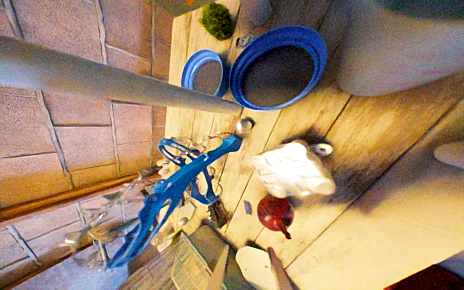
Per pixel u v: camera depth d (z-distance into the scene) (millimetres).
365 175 171
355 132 170
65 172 661
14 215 563
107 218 973
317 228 220
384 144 156
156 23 667
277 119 235
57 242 788
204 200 327
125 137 807
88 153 702
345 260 202
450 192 133
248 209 303
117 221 1057
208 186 293
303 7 181
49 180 633
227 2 251
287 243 261
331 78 175
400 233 160
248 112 264
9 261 659
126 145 834
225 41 269
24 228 644
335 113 179
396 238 163
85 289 1075
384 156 157
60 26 467
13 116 479
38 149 561
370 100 157
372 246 179
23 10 407
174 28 363
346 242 197
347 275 204
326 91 181
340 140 181
